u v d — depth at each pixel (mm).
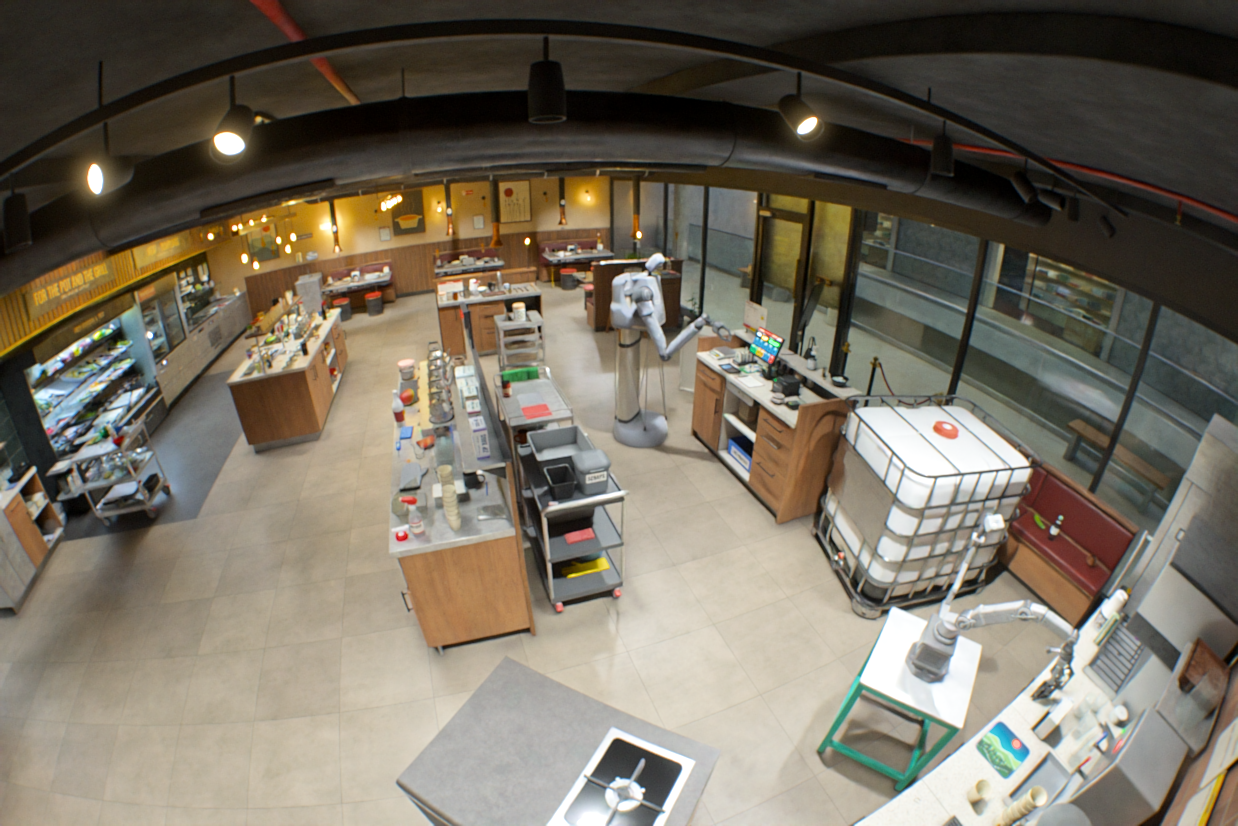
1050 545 2868
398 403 3455
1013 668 2485
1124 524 2414
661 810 1304
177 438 5252
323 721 2348
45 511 3121
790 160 1796
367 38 637
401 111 1278
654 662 2866
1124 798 662
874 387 6450
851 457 3184
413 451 3249
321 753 2166
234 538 3671
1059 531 2992
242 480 4458
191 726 2090
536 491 2955
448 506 2465
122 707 2020
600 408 5814
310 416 5035
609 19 982
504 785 1391
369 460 4834
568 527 3202
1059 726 1307
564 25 739
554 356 7297
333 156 1263
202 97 939
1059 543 2873
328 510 4096
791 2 758
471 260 10342
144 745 1856
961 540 2803
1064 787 1051
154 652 2485
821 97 1776
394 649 2875
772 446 3811
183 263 7604
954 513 2665
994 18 516
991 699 2327
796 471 3753
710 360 4611
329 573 3422
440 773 1407
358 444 5114
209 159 1095
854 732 2331
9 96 289
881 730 2312
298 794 1918
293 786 1951
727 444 4768
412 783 1360
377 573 3462
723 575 3503
